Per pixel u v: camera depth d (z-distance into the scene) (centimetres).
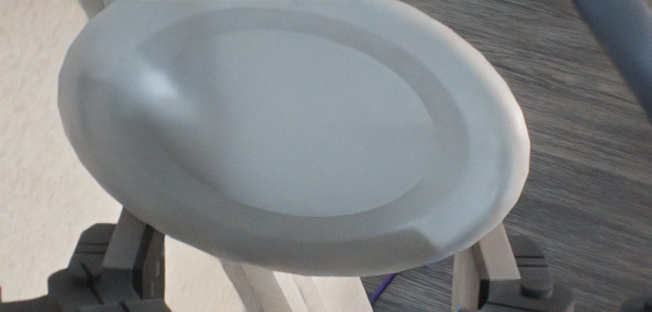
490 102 23.5
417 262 23.8
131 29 23.7
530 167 178.7
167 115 24.1
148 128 24.1
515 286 22.8
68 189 60.7
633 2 9.5
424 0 196.0
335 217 24.0
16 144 56.6
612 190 174.6
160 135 24.1
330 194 24.0
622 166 176.1
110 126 23.7
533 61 187.1
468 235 23.7
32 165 57.9
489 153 23.6
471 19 192.7
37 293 60.7
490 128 23.5
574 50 186.7
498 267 23.8
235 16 23.7
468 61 23.6
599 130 179.5
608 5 9.4
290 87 24.0
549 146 179.8
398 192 24.0
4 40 54.1
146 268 23.8
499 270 23.7
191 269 72.1
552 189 176.4
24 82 55.9
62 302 21.6
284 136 24.0
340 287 87.0
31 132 57.2
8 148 56.2
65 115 23.9
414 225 23.6
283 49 24.0
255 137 24.1
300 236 23.7
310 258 23.7
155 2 23.7
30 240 59.2
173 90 24.1
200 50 24.0
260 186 24.1
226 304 76.6
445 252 23.8
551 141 180.1
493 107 23.5
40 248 60.0
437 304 171.3
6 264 58.2
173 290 71.1
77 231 62.1
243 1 23.6
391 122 24.0
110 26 23.7
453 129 23.7
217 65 24.0
